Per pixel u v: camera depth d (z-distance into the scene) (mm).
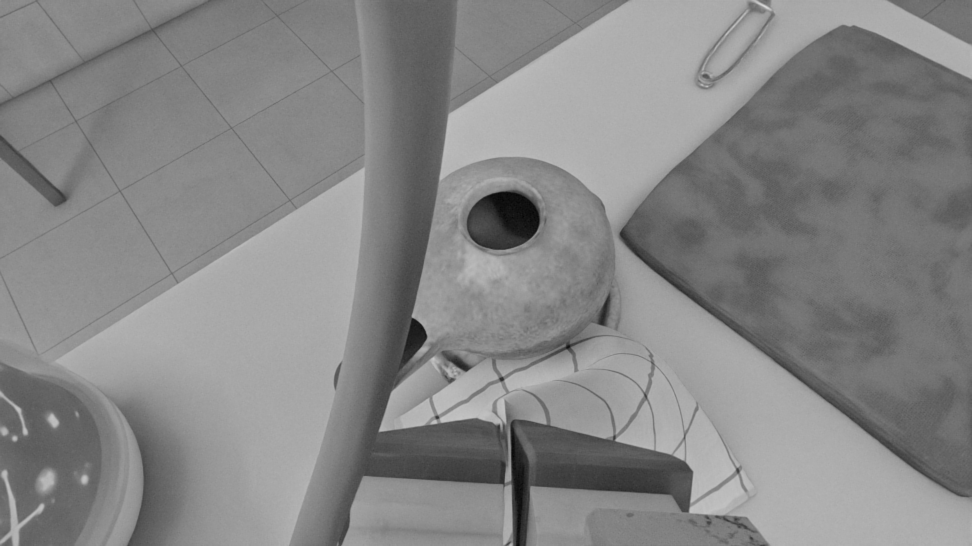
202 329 383
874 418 320
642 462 105
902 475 318
